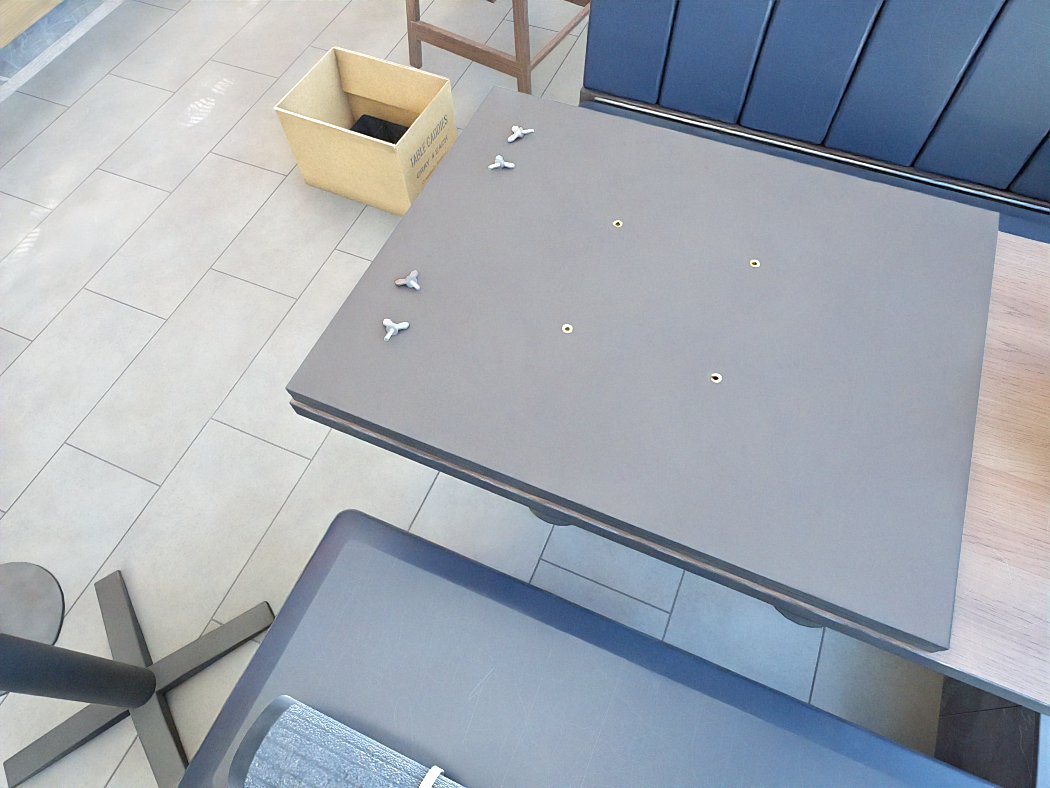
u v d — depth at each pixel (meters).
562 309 0.845
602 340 0.820
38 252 1.990
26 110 2.321
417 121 1.810
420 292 0.866
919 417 0.754
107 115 2.293
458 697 0.931
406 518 1.543
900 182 1.391
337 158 1.915
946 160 1.355
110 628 1.402
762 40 1.336
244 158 2.163
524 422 0.768
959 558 0.675
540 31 2.447
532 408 0.776
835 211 0.911
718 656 1.374
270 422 1.679
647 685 0.930
